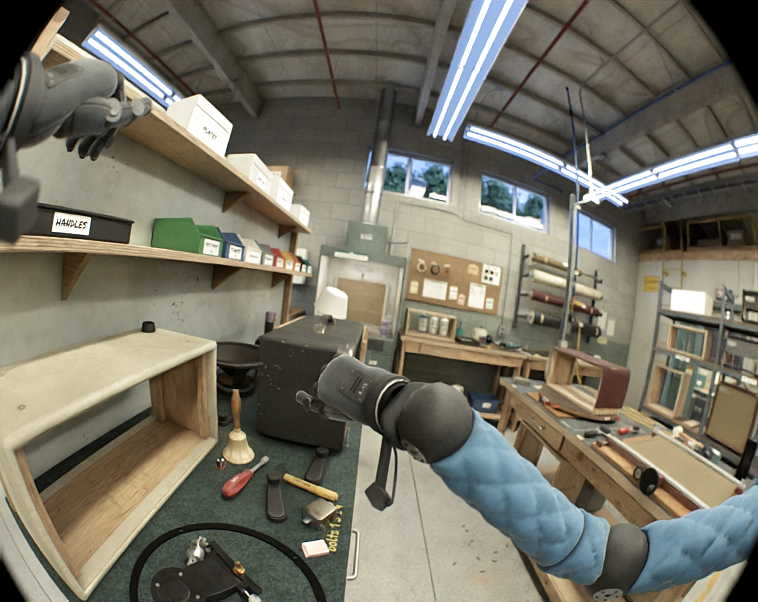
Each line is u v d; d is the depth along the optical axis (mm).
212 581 202
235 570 232
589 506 1316
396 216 3532
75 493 225
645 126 1458
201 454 532
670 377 2057
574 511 200
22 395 115
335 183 3487
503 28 1012
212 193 862
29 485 78
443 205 3509
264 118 3361
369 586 1066
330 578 337
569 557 173
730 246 1234
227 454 576
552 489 216
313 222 3545
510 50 1724
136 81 1150
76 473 265
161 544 275
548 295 3325
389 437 270
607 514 1255
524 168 3422
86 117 74
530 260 3572
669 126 1332
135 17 870
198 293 904
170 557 262
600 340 3687
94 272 397
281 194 1236
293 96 3314
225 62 2086
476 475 214
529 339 3691
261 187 1003
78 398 192
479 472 213
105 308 451
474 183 3468
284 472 592
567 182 3422
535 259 3371
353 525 1513
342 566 366
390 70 2631
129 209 477
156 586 151
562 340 1887
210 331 1027
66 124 60
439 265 3573
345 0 1533
